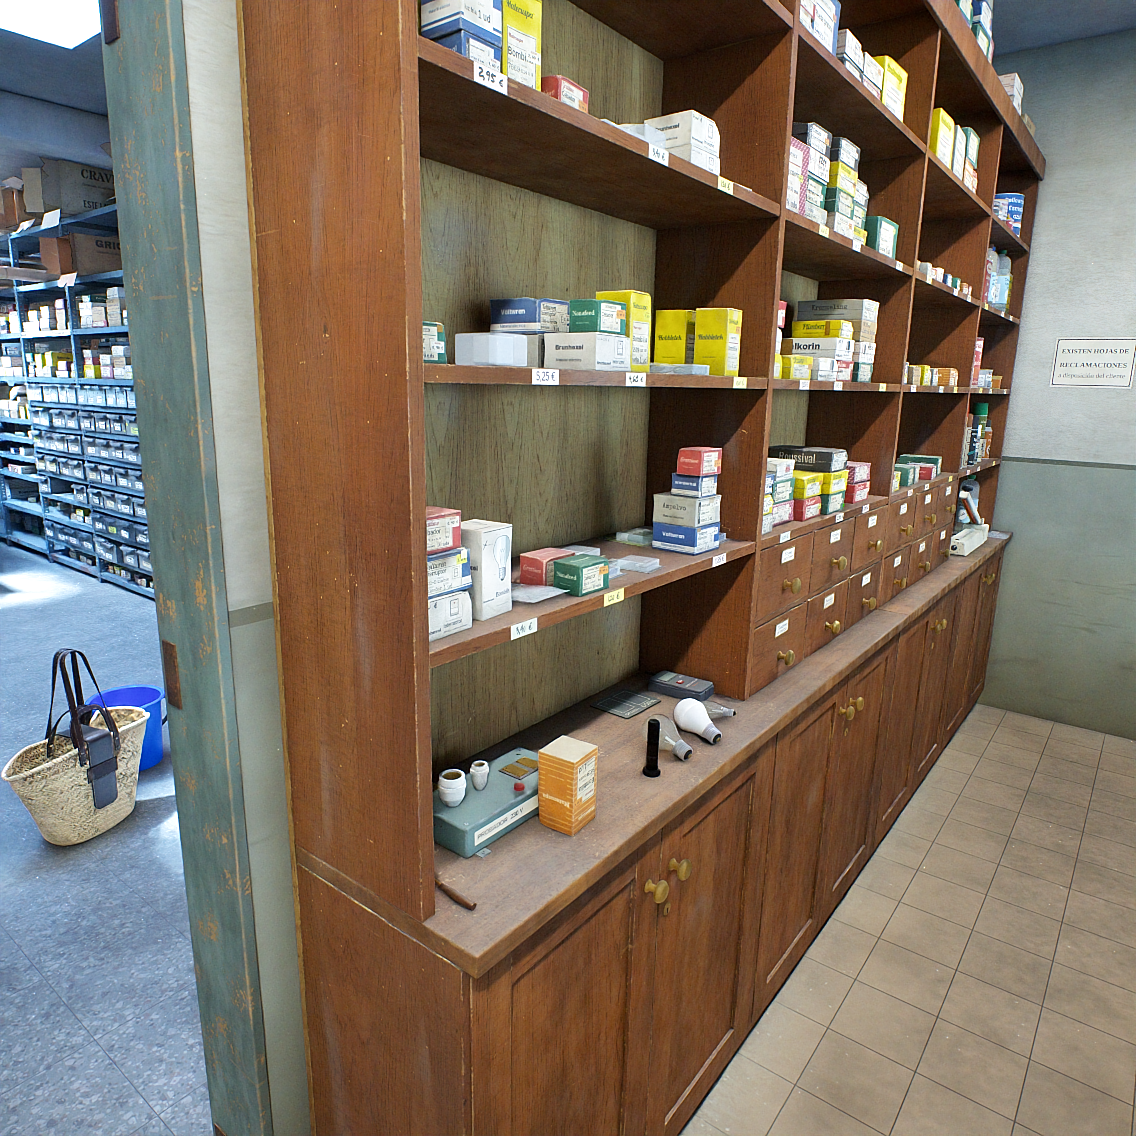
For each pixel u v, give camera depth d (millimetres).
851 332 1875
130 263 924
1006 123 2600
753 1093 1672
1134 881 2426
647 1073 1330
